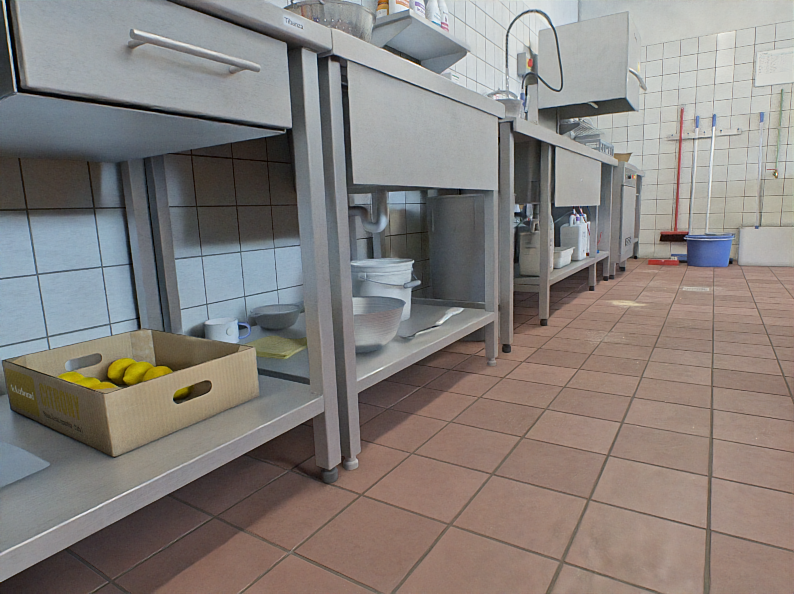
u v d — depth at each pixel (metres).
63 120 0.692
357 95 0.992
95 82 0.592
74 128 0.753
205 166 1.496
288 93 0.860
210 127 0.800
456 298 2.114
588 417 1.320
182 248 1.450
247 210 1.643
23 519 0.605
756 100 4.416
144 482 0.688
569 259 2.885
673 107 4.774
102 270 1.262
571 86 3.647
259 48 0.799
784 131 4.346
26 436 0.848
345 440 1.083
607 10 4.937
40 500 0.647
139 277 1.291
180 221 1.438
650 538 0.828
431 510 0.935
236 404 0.954
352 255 2.041
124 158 1.133
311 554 0.824
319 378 0.997
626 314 2.540
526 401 1.447
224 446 0.799
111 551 0.844
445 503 0.956
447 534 0.863
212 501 0.990
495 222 1.698
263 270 1.719
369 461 1.131
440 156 1.302
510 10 3.487
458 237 2.048
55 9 0.549
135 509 0.676
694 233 4.863
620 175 3.572
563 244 3.093
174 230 1.424
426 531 0.874
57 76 0.557
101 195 1.245
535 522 0.886
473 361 1.850
